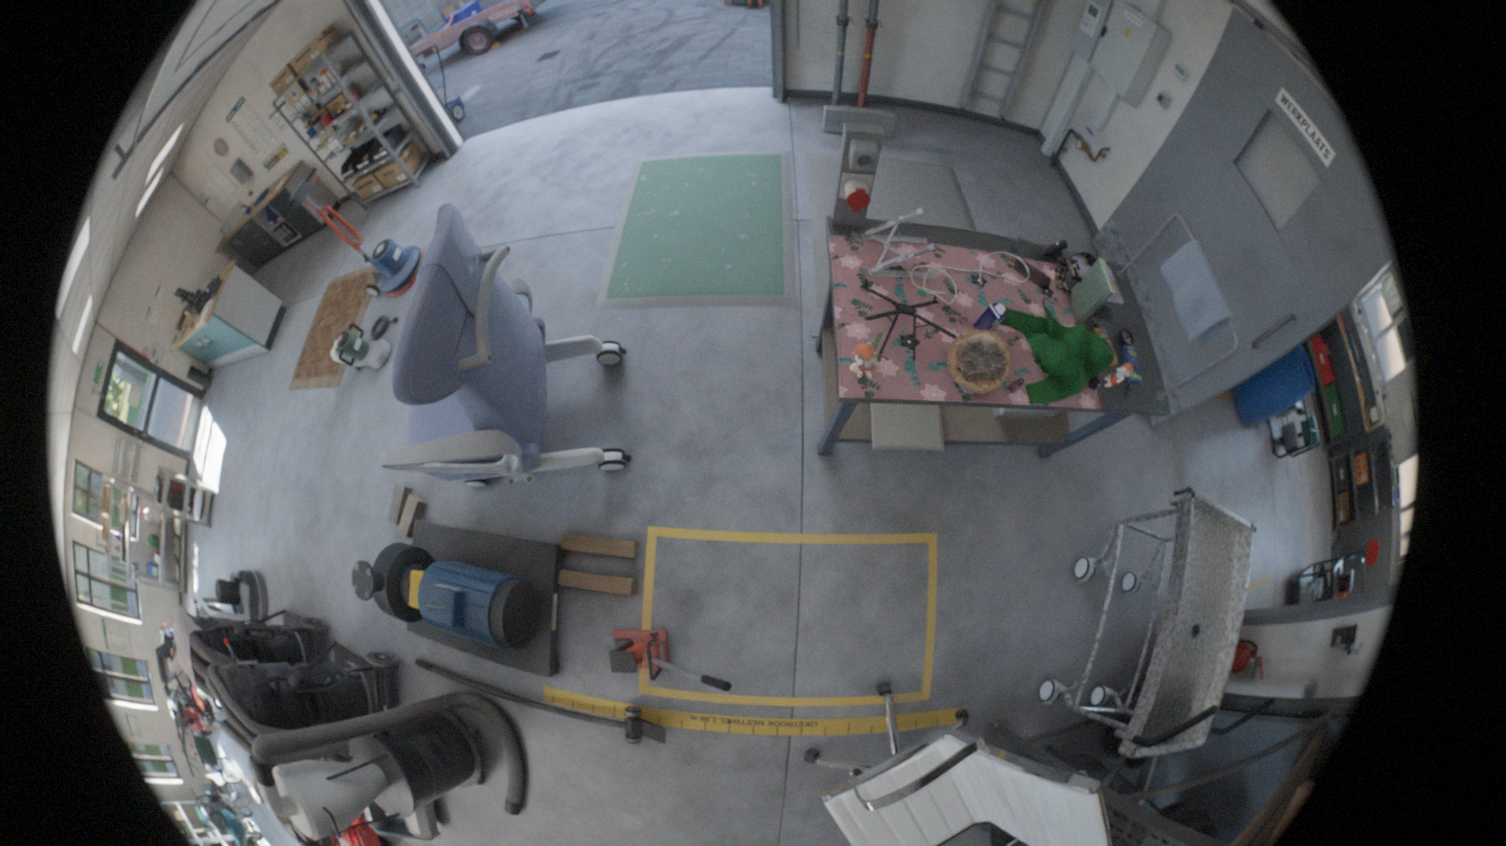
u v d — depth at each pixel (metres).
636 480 1.824
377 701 1.387
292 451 2.095
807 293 2.046
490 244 2.397
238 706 0.531
